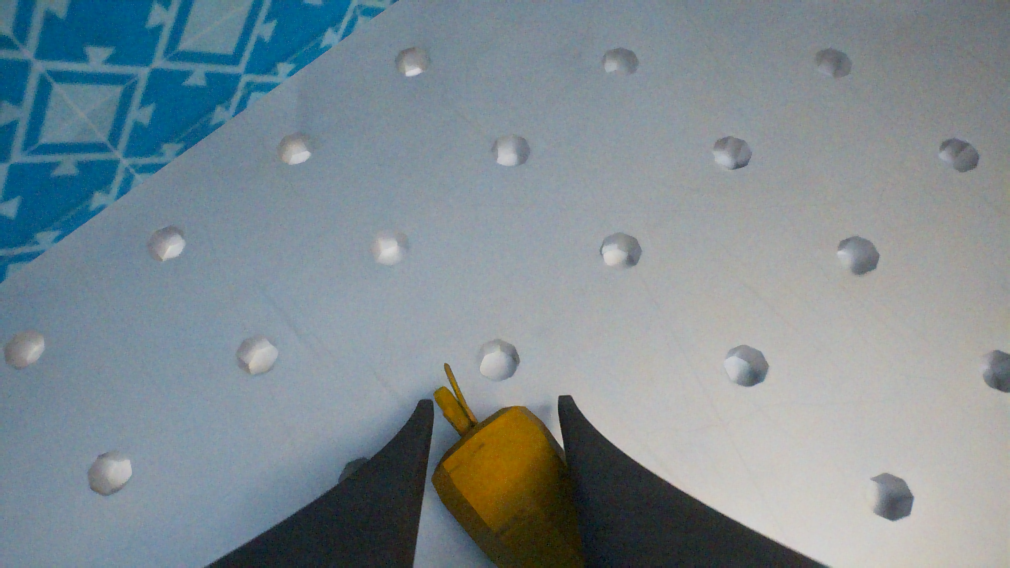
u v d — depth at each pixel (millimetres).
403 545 138
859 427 212
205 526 209
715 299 228
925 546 200
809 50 261
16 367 234
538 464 183
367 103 260
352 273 236
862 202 239
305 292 234
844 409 214
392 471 162
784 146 247
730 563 124
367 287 234
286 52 256
